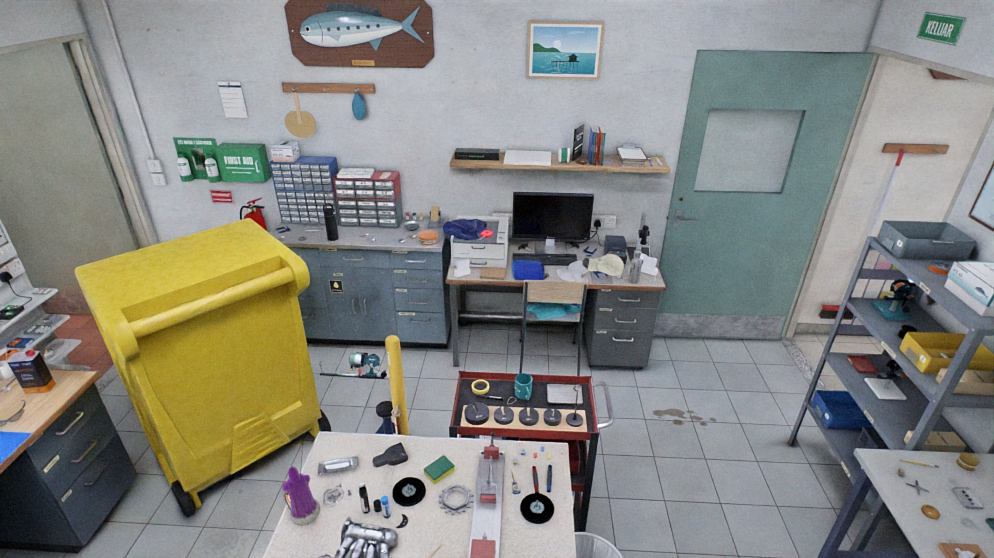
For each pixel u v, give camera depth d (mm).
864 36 3206
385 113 3583
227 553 2667
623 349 3727
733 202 3643
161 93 3592
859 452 2231
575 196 3637
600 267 3575
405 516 1958
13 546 2656
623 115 3509
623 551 2697
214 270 2475
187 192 3943
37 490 2406
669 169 3417
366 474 2117
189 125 3692
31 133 3659
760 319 4101
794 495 2986
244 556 2655
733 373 3860
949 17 2595
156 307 2303
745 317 4096
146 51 3462
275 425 2948
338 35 3299
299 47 3386
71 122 3611
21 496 2434
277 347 2804
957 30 2543
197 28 3378
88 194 3871
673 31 3248
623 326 3632
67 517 2501
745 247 3806
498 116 3554
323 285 3767
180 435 2591
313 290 3792
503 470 2120
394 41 3340
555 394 2524
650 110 3485
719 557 2673
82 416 2571
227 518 2833
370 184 3640
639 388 3718
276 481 3038
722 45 3272
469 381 2599
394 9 3250
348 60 3409
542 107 3511
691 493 2993
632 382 3770
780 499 2963
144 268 2476
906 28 2898
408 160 3736
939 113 3399
